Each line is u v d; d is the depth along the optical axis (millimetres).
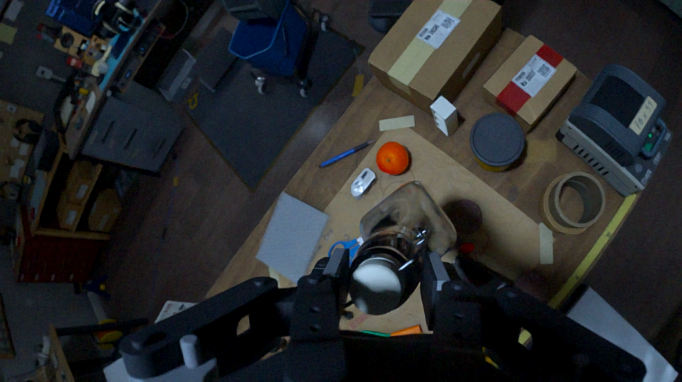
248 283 107
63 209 1978
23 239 1662
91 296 2346
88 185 1999
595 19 1241
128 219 2323
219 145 2014
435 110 535
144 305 2108
